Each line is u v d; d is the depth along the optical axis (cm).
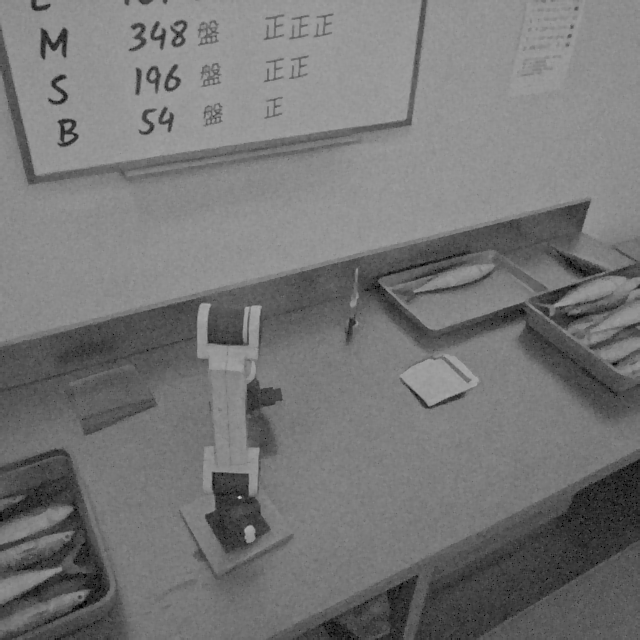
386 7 135.0
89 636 97.4
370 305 173.9
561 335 156.4
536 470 128.8
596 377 152.6
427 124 160.5
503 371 153.7
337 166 154.1
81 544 109.0
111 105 118.6
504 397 146.2
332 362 153.5
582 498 204.3
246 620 100.7
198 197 140.3
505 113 171.6
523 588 177.6
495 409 142.8
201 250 148.4
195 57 121.3
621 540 191.9
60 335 139.8
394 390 146.4
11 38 104.7
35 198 123.0
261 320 94.6
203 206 142.2
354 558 110.7
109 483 121.2
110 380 141.8
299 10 126.1
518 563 184.1
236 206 146.4
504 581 179.2
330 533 114.6
